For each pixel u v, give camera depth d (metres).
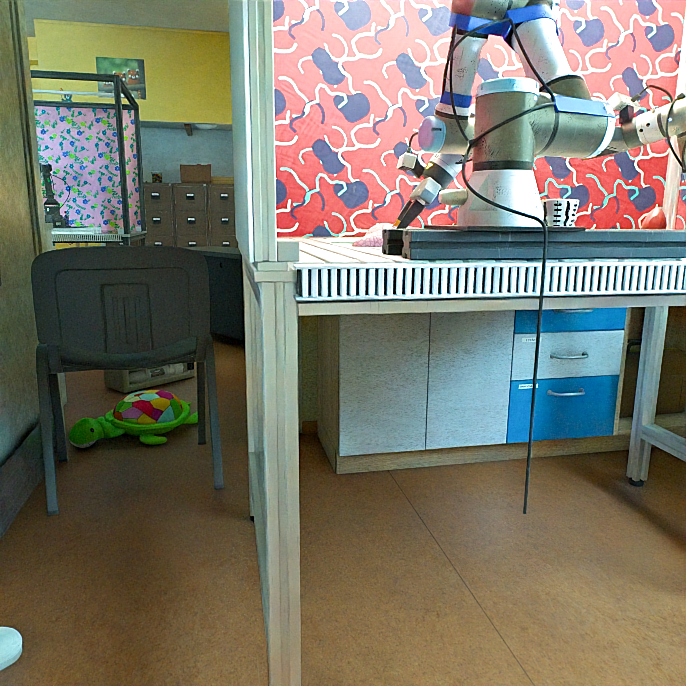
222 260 3.992
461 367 2.016
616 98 1.217
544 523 1.741
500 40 1.643
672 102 1.154
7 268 1.808
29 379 1.975
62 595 1.397
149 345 1.735
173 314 1.738
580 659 1.204
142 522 1.733
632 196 1.821
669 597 1.403
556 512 1.807
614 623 1.312
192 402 2.860
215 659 1.197
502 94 0.822
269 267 0.758
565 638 1.264
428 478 2.039
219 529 1.697
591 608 1.362
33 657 1.200
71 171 4.890
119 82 3.852
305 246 1.179
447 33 1.611
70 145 4.849
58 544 1.614
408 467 2.120
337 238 1.584
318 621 1.312
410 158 1.137
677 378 2.351
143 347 1.730
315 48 1.553
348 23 1.556
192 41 6.701
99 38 6.502
